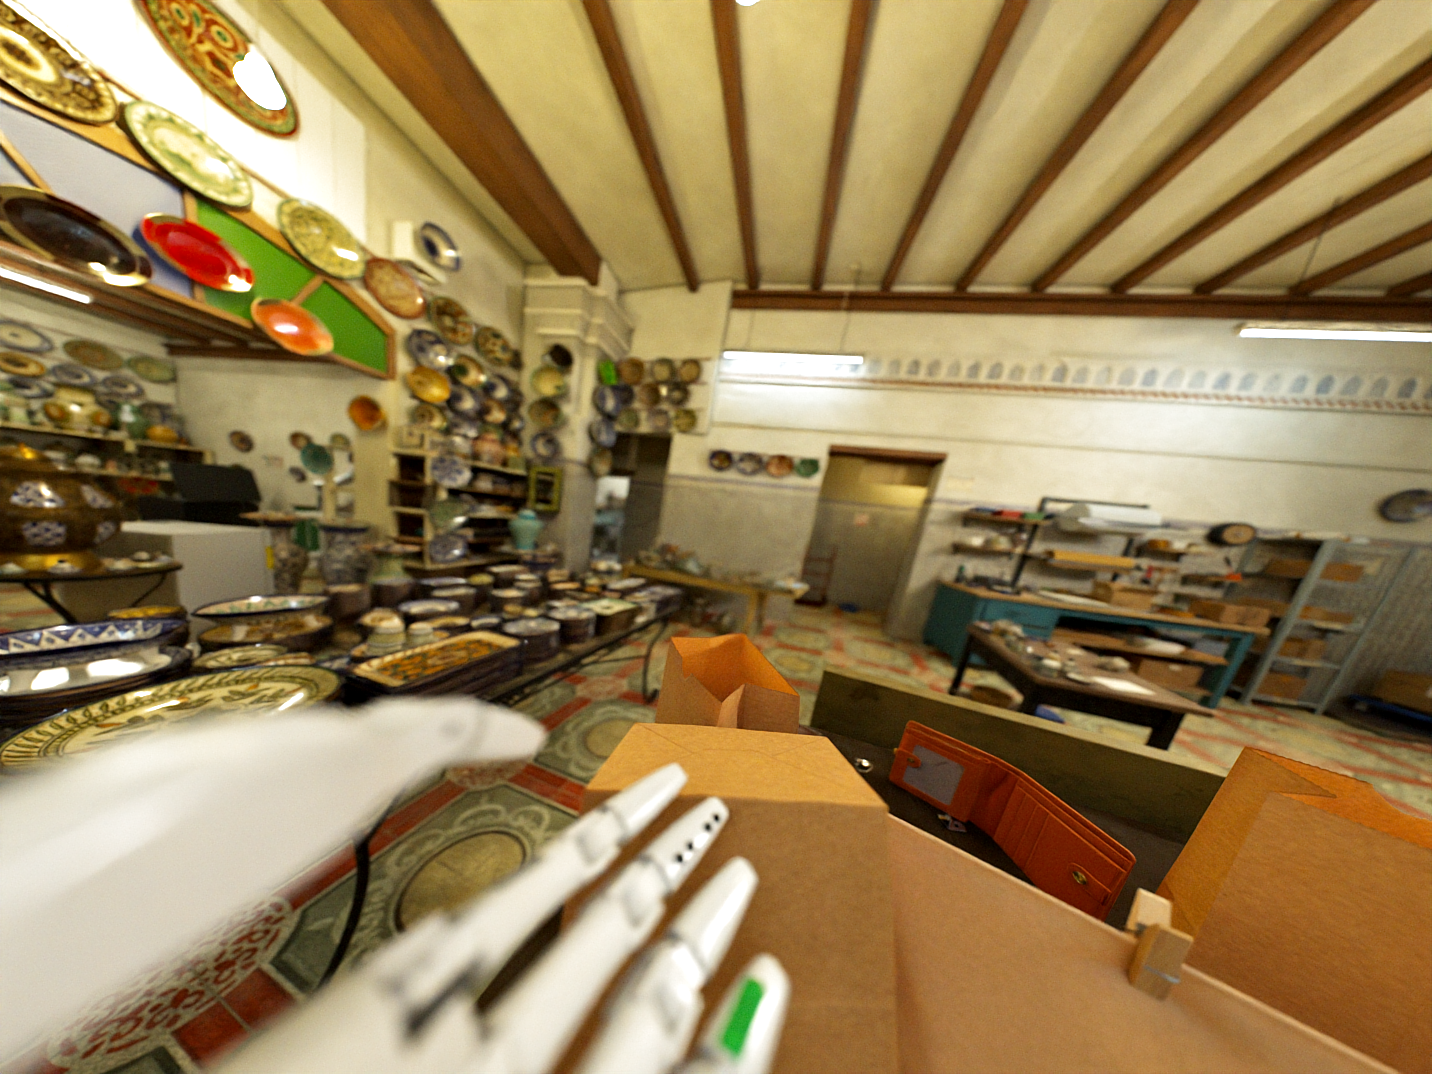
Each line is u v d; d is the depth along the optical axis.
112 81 1.310
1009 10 1.363
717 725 0.225
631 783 0.148
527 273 3.283
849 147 1.989
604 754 1.418
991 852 0.346
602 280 3.152
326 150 1.881
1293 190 1.961
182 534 1.761
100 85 1.270
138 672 0.690
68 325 3.783
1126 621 2.574
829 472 4.551
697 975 0.082
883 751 0.490
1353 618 2.573
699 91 1.803
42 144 1.237
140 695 0.544
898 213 2.360
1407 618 2.814
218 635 0.878
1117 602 2.706
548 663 1.041
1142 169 1.938
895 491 4.457
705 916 0.092
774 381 3.284
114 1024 0.616
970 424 3.103
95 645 0.631
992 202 2.215
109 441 4.031
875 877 0.135
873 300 3.043
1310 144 1.747
